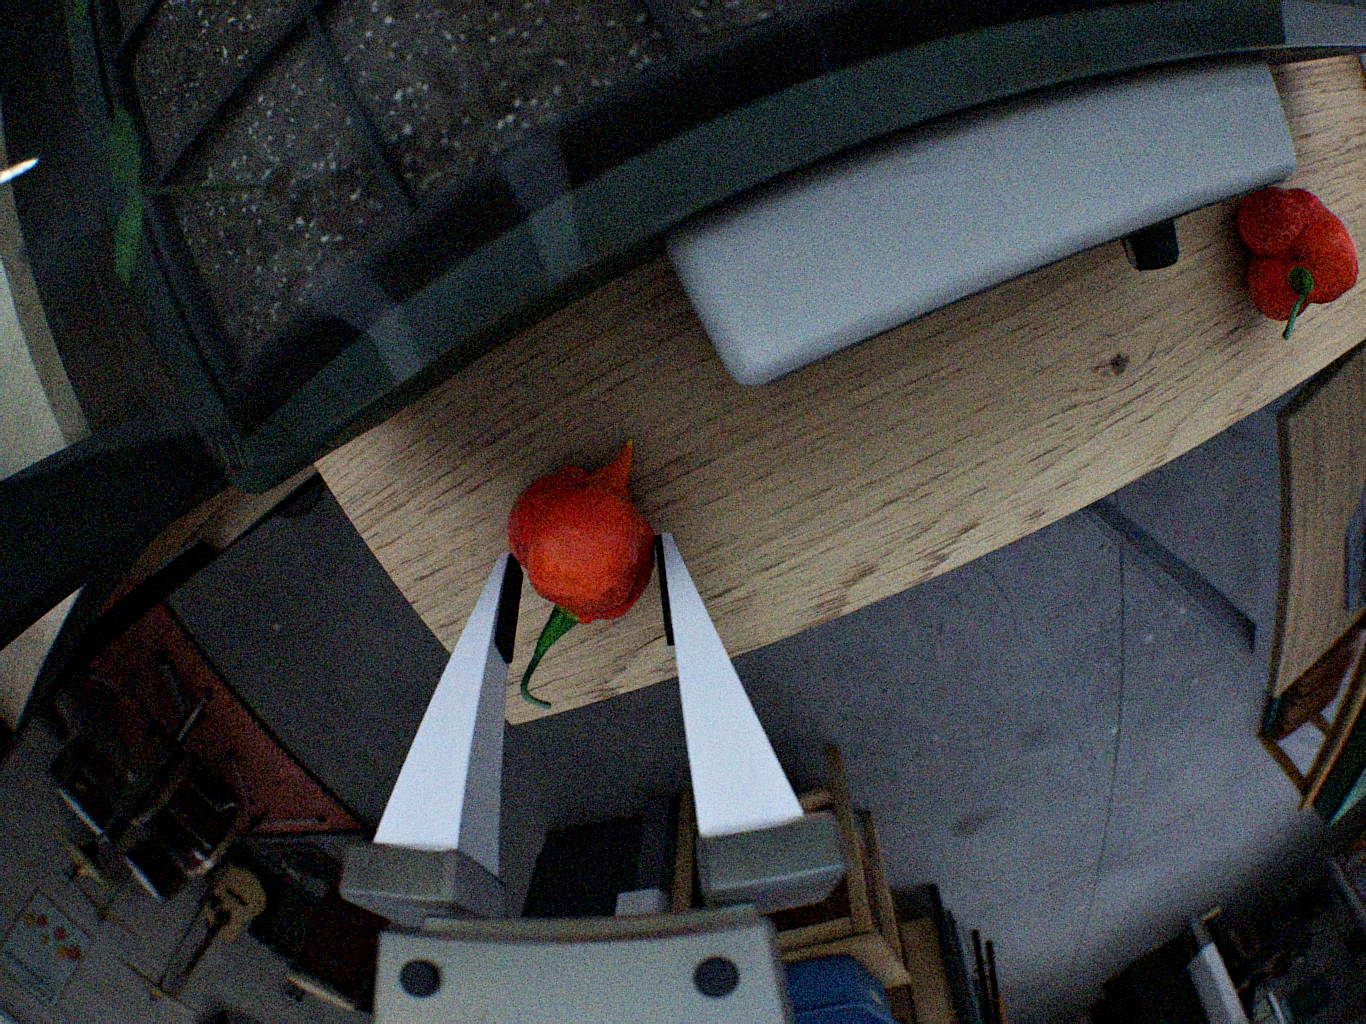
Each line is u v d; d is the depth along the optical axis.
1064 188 0.070
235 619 1.342
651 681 0.188
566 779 1.493
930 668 1.259
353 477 0.161
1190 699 1.324
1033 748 1.393
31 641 0.144
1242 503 1.028
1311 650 0.346
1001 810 1.529
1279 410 0.268
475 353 0.111
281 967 2.061
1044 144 0.068
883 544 0.162
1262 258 0.099
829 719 1.338
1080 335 0.131
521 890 1.865
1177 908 2.294
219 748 1.686
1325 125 0.080
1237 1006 1.558
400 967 0.055
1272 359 0.125
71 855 0.751
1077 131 0.066
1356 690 0.838
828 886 0.077
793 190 0.076
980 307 0.131
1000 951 2.204
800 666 1.265
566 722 1.384
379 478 0.161
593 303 0.137
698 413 0.148
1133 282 0.123
